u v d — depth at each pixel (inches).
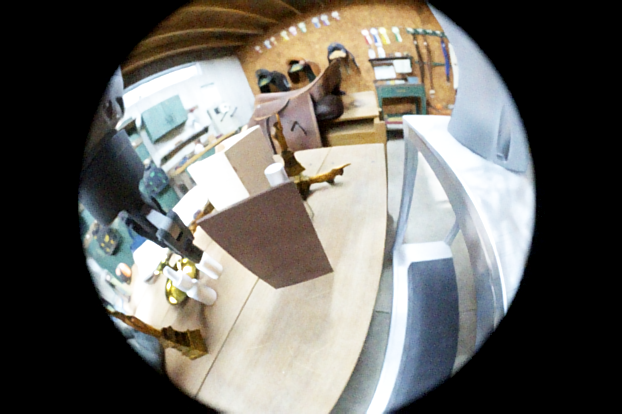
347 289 5.25
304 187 10.33
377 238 6.51
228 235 3.64
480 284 2.65
